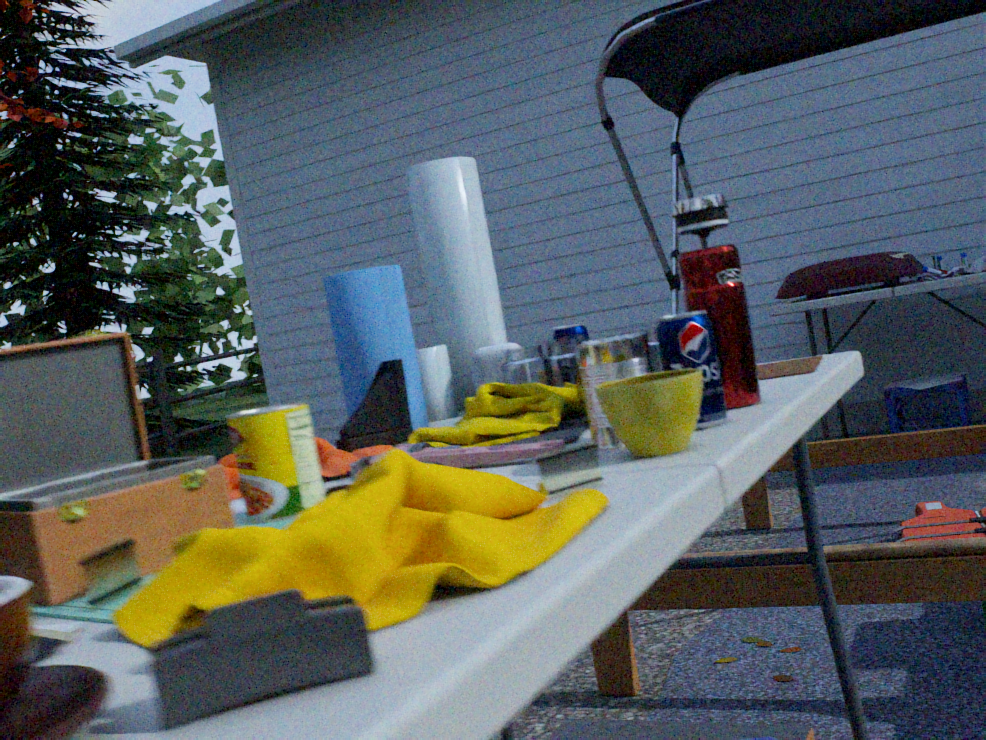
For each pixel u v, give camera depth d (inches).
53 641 22.96
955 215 187.09
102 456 34.44
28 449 32.57
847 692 60.31
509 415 49.93
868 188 193.63
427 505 25.24
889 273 169.07
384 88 240.99
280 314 264.40
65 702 17.36
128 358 34.97
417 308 244.80
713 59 124.48
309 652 17.29
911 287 166.79
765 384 53.37
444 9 230.82
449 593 22.29
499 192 230.54
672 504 28.16
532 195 226.72
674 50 112.31
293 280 261.15
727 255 44.95
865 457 130.80
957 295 188.70
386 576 23.23
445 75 232.88
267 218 262.43
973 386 189.47
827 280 174.38
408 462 24.72
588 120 218.23
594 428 40.19
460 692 17.18
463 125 232.49
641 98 212.21
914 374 194.32
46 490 32.28
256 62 257.55
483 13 226.47
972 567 73.73
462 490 25.46
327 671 17.38
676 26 105.30
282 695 17.38
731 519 147.80
